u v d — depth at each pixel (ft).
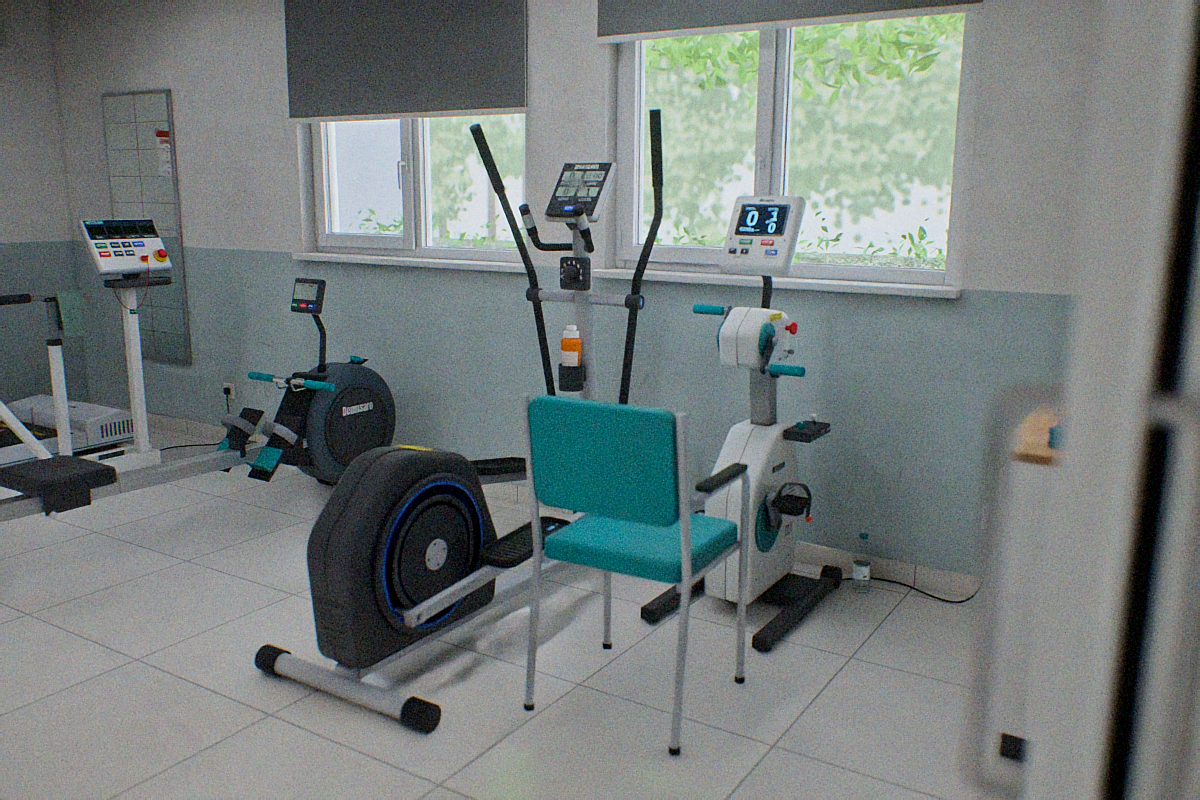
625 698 9.234
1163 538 2.442
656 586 11.884
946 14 10.671
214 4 16.805
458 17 14.112
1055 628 2.226
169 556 12.727
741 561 9.278
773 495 10.648
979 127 10.747
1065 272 10.536
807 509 10.535
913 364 11.554
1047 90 10.338
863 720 8.882
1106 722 2.527
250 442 13.850
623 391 11.386
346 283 16.249
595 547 8.550
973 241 10.975
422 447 9.665
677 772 8.057
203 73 17.243
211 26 16.936
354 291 16.182
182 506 14.750
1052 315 10.674
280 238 16.906
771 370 10.239
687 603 8.167
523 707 9.057
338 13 15.301
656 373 13.413
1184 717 2.314
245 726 8.696
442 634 10.096
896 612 11.198
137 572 12.184
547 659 9.996
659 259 13.332
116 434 17.371
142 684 9.420
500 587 10.980
